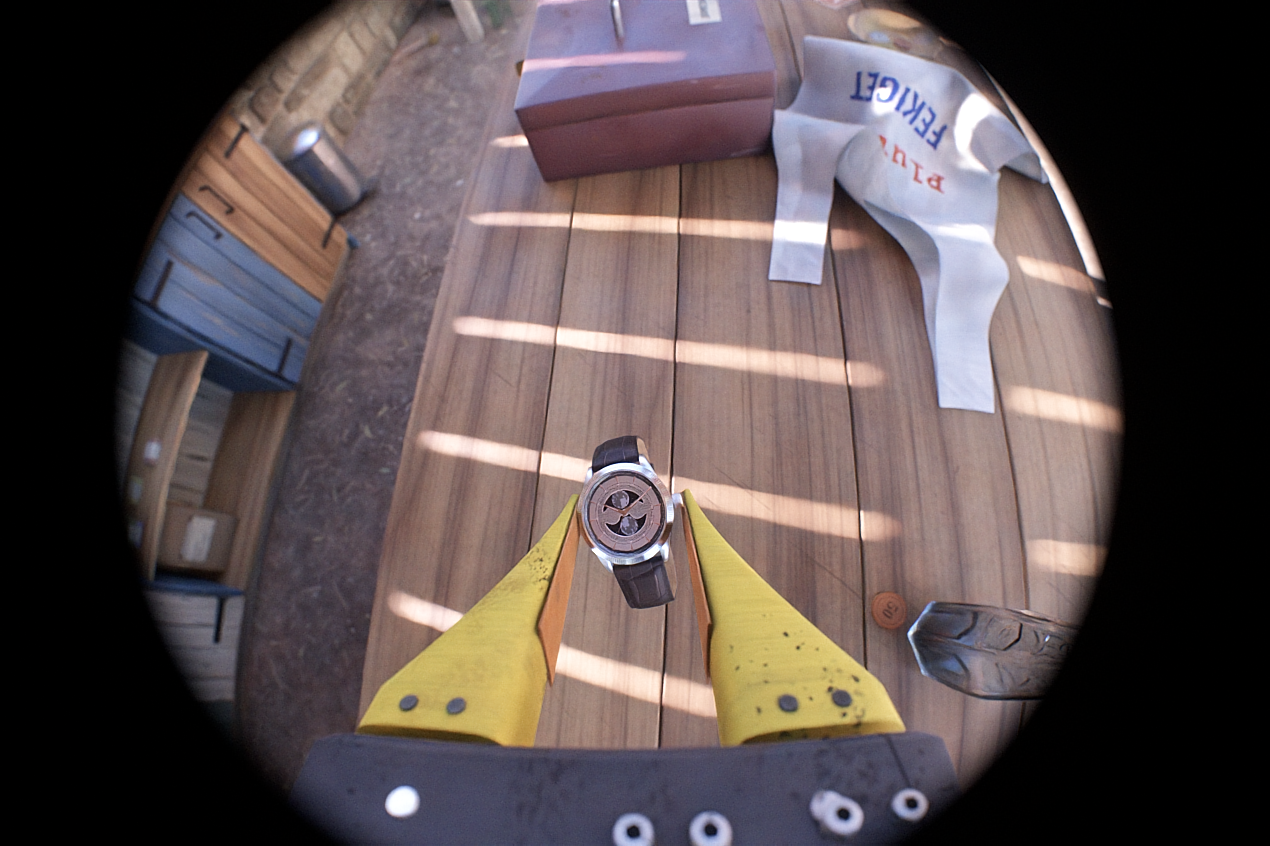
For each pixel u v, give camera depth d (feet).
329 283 5.480
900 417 1.053
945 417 1.031
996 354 1.051
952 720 0.823
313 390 5.359
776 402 1.126
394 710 0.308
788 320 1.191
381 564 1.188
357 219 6.282
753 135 1.316
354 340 5.486
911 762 0.221
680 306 1.268
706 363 1.196
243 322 4.302
